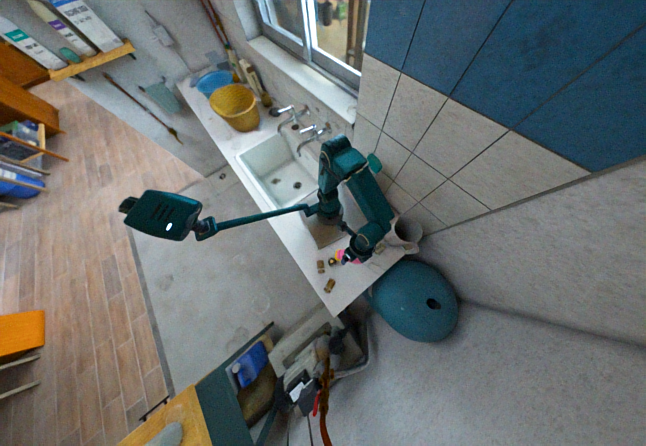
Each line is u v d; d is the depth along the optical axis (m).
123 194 1.975
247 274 1.503
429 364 0.572
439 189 0.442
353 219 0.683
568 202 0.260
